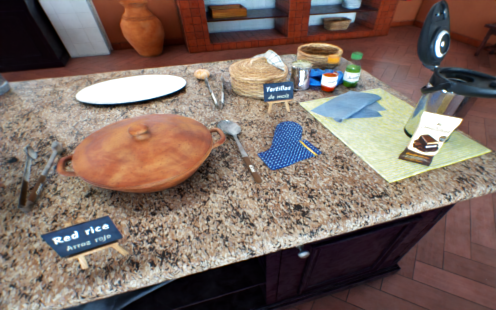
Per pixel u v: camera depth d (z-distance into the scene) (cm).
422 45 65.9
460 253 145.2
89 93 102.1
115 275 49.4
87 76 116.4
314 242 77.4
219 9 359.0
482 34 397.2
